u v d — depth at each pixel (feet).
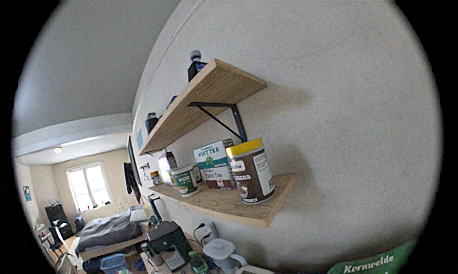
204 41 1.555
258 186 0.776
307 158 0.985
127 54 2.765
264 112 1.198
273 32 0.935
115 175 12.085
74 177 7.597
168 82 2.435
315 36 0.699
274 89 1.085
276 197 0.764
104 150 10.925
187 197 1.339
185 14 1.780
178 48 2.041
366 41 0.388
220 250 1.271
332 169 0.837
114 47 2.187
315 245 0.928
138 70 3.767
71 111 2.967
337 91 0.721
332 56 0.665
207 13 1.410
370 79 0.488
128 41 2.321
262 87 1.108
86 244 2.426
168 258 1.893
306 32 0.737
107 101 4.341
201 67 1.097
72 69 1.561
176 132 1.815
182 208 3.087
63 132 2.960
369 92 0.524
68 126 3.266
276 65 1.017
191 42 1.755
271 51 1.009
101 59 2.226
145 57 3.339
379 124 0.504
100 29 1.309
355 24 0.387
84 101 3.209
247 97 1.291
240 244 1.776
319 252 0.880
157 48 2.815
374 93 0.492
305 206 1.026
